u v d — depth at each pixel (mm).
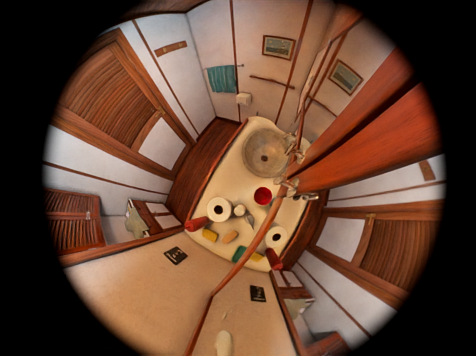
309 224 59
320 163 73
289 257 54
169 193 1368
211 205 391
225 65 470
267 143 681
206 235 433
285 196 151
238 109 1264
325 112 78
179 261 202
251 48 244
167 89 435
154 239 199
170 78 351
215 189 508
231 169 532
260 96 875
